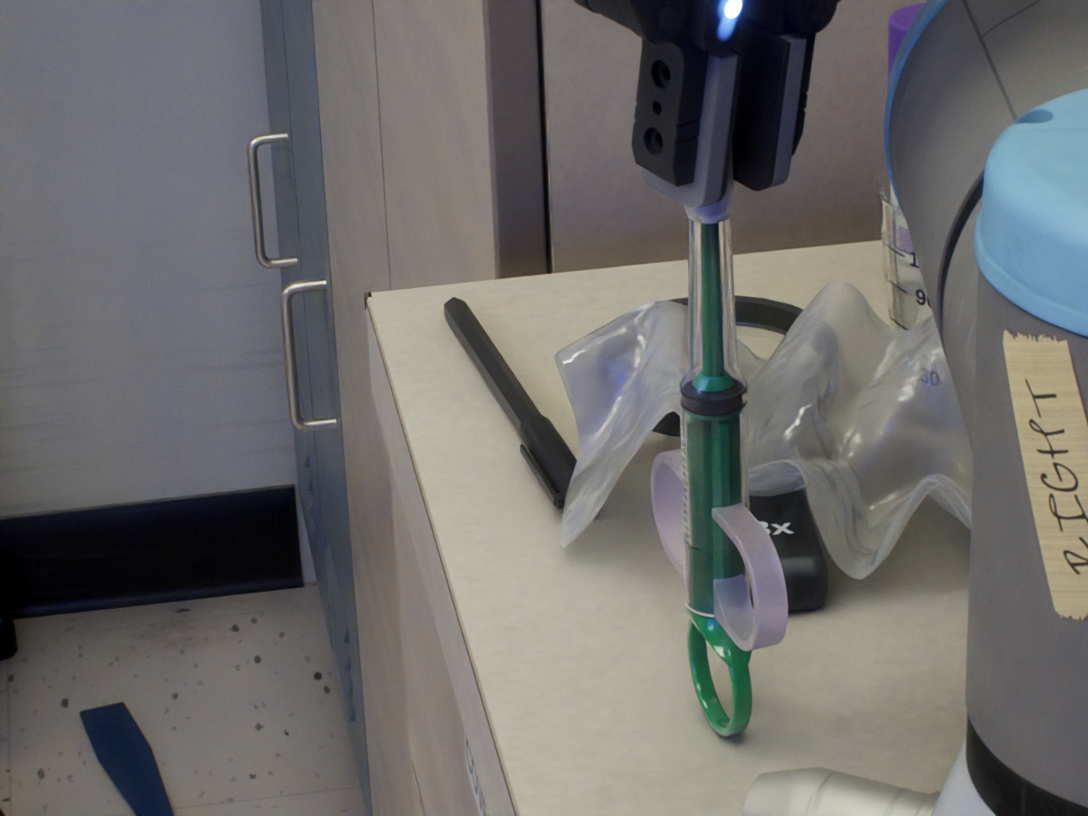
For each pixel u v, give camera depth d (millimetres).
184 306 2549
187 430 2599
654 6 617
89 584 2643
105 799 2367
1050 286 496
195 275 2539
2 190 2477
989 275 513
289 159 2243
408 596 995
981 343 526
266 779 2386
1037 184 501
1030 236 498
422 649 963
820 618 783
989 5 640
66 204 2492
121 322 2546
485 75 1025
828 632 776
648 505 845
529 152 1038
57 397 2565
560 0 1014
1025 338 505
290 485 2637
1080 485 504
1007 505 523
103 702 2504
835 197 1063
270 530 2650
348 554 2042
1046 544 515
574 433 889
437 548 830
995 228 510
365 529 1838
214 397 2590
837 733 731
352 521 1949
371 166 1519
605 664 767
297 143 2126
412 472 885
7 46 2424
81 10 2422
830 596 793
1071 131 522
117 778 2385
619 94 1032
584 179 1044
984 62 617
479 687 761
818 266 995
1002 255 508
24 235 2497
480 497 854
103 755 2418
